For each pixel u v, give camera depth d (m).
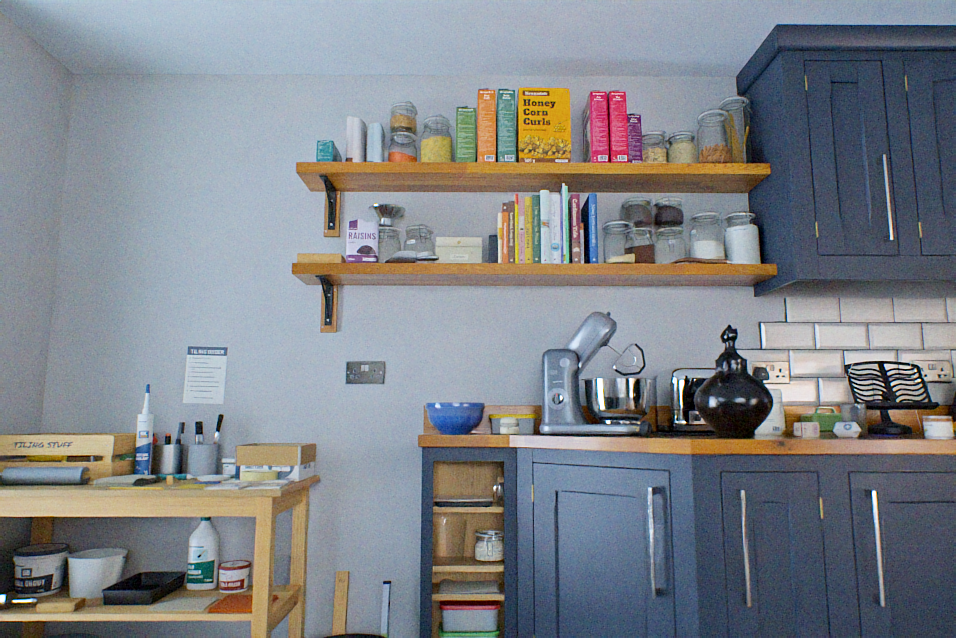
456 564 2.188
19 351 2.281
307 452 2.228
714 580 1.748
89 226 2.500
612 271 2.282
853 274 2.155
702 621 1.733
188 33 2.313
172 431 2.396
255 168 2.537
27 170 2.320
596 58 2.474
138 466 2.168
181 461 2.287
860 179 2.209
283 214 2.513
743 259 2.364
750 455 1.794
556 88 2.386
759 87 2.436
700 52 2.432
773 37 2.276
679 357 2.448
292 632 2.218
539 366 2.439
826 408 2.326
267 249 2.493
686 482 1.794
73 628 2.298
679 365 2.444
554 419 2.150
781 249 2.258
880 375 2.330
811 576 1.751
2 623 2.201
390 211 2.401
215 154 2.544
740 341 2.458
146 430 2.189
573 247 2.310
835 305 2.471
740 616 1.736
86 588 2.058
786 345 2.448
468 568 2.163
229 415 2.405
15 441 2.078
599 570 1.943
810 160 2.208
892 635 1.741
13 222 2.251
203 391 2.415
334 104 2.576
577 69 2.553
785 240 2.229
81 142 2.546
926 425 1.865
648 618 1.822
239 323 2.453
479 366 2.438
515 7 2.164
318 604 2.316
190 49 2.414
